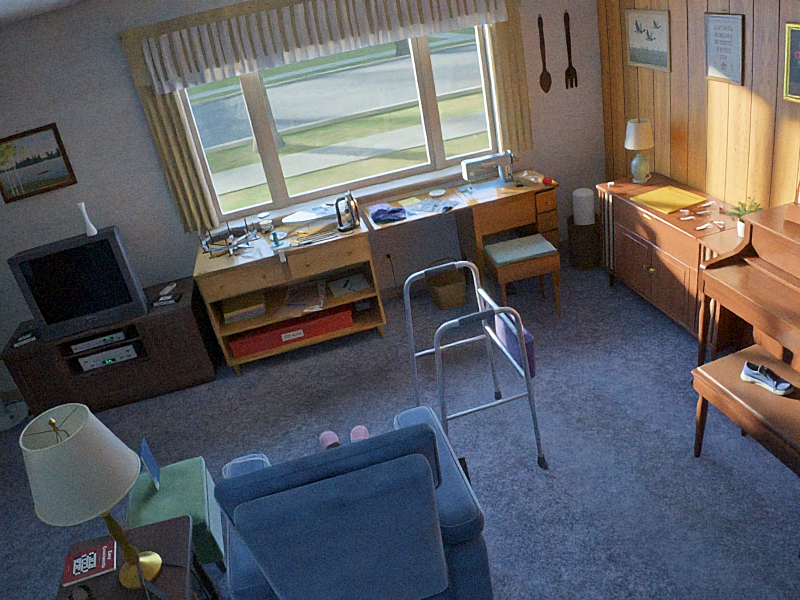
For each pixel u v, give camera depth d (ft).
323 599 5.693
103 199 12.387
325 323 13.040
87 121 11.657
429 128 13.771
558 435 9.761
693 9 10.133
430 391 11.416
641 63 12.135
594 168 14.870
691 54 10.582
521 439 9.841
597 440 9.489
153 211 12.763
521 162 14.339
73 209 12.309
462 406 10.862
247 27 11.435
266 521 4.726
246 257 11.972
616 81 13.315
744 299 8.059
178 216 12.944
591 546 7.763
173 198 12.606
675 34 10.839
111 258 11.274
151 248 13.087
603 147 14.683
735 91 9.766
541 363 11.571
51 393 12.040
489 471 9.339
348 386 12.011
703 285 9.006
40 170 11.775
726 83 9.924
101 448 5.321
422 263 14.847
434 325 13.500
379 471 4.931
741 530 7.446
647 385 10.424
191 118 12.435
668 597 6.860
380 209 12.732
